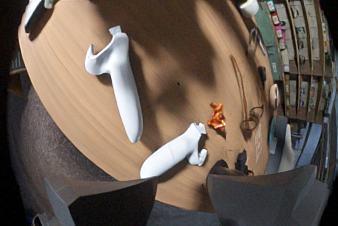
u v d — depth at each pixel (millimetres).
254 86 290
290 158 374
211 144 205
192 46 168
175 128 165
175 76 159
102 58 95
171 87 157
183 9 155
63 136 652
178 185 178
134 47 128
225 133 224
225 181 54
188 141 149
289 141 422
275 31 738
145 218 56
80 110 102
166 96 155
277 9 663
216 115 186
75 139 99
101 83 113
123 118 109
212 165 213
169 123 160
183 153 142
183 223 1430
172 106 160
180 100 166
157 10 136
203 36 177
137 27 126
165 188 166
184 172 181
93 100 110
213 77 194
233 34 221
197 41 172
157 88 148
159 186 161
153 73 144
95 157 114
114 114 125
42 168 440
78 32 87
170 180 169
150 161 132
